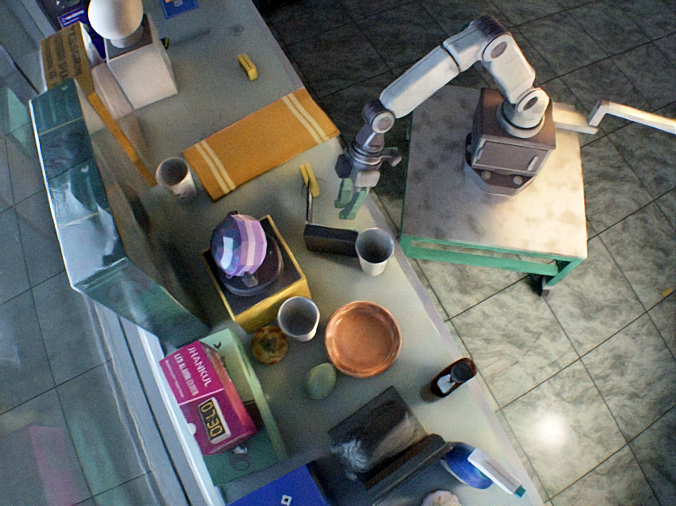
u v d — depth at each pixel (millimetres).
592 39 2061
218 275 936
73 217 653
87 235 642
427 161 1410
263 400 948
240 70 1293
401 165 1811
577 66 1996
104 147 783
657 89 1961
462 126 1454
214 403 745
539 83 1956
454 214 1349
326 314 1051
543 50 2026
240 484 927
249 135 1209
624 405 1488
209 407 742
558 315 1603
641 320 1590
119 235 643
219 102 1254
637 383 1512
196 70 1297
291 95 1248
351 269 1086
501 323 1597
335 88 1943
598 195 1765
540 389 1517
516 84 976
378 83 1951
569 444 1451
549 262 1671
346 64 1989
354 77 1963
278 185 1162
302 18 2094
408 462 802
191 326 960
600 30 2085
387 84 1948
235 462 814
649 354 1546
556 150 1424
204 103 1254
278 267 914
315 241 1041
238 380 865
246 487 925
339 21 2083
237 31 1348
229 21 1365
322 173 1172
